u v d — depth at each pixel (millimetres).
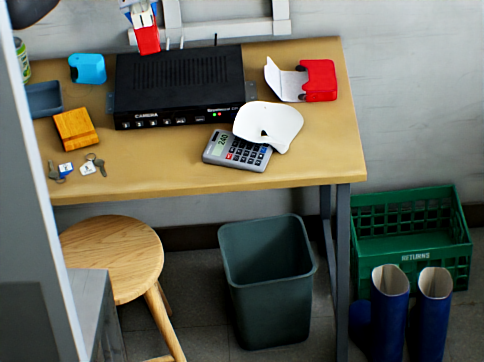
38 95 2851
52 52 2958
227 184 2587
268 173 2604
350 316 3192
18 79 1250
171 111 2702
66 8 2869
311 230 3431
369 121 3168
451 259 3367
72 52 2962
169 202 3339
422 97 3119
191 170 2626
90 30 2918
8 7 2018
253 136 2668
